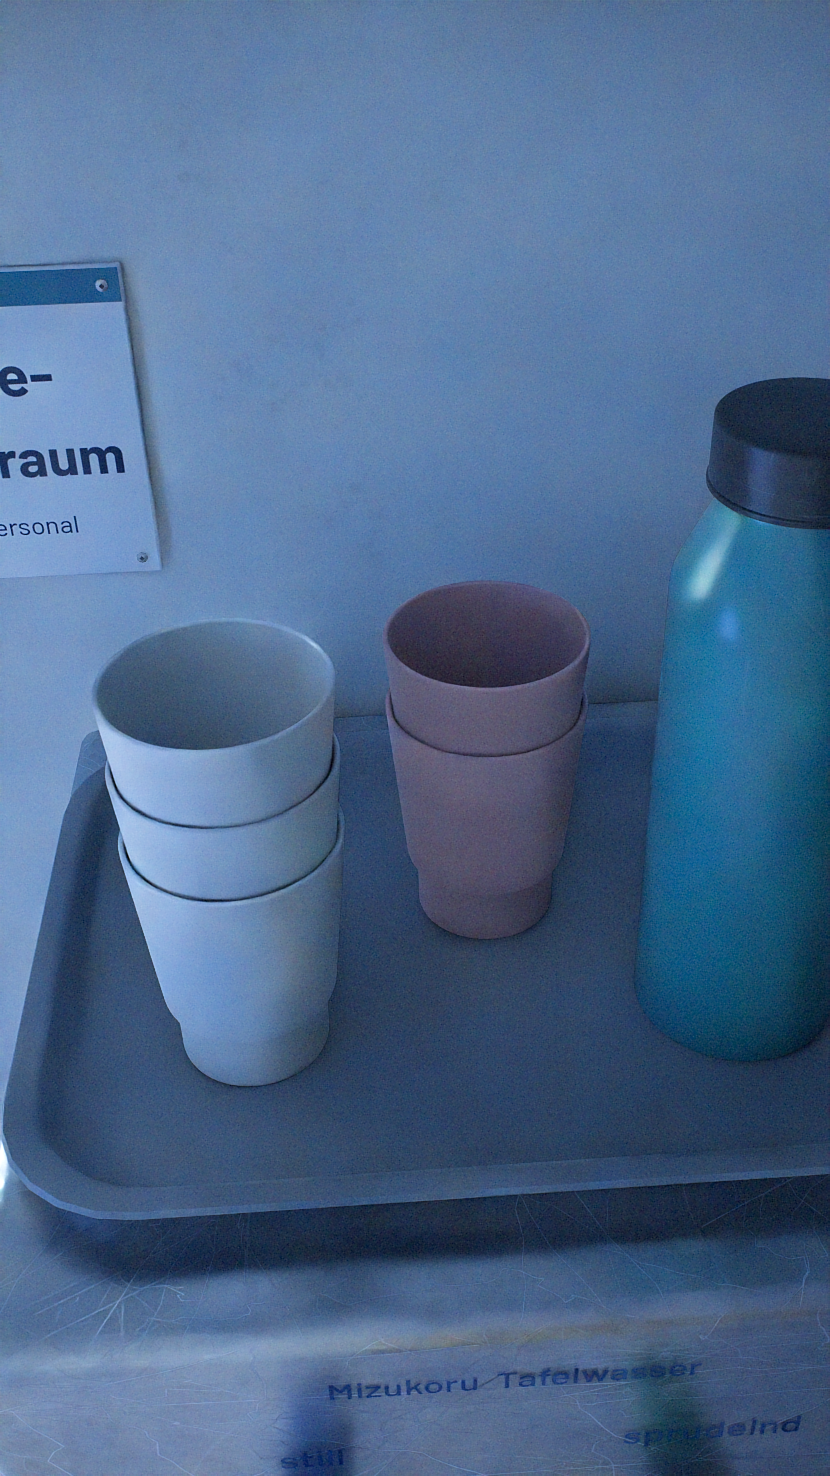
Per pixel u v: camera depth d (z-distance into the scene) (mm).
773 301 658
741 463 427
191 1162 516
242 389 666
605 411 683
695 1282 477
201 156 607
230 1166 514
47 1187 489
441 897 598
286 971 504
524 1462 513
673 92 603
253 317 647
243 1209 482
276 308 645
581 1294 475
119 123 597
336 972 544
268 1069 538
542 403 679
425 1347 469
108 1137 525
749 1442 514
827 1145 497
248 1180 509
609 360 669
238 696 516
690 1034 545
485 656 595
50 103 591
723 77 601
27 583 717
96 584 720
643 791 680
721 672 455
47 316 637
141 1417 481
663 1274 480
